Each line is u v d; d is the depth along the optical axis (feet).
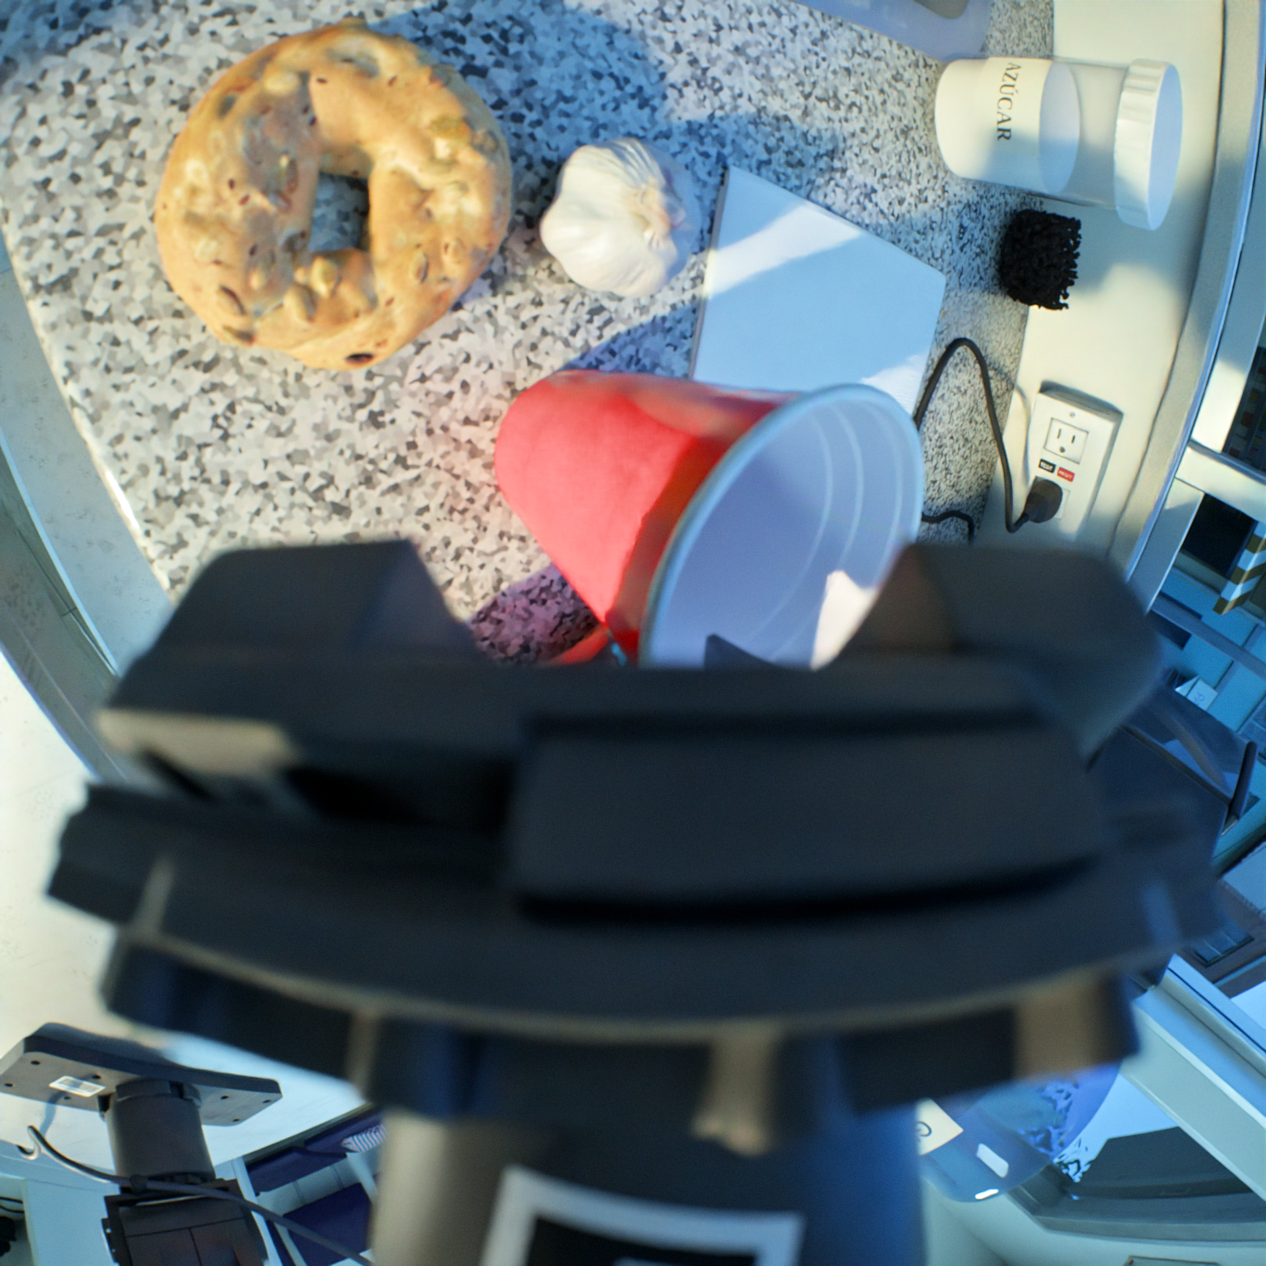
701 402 0.397
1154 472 1.093
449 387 0.547
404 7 0.295
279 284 0.343
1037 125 0.534
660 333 0.659
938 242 0.857
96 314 0.301
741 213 0.607
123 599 1.963
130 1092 0.607
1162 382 1.011
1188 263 0.806
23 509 1.940
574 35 0.386
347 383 0.481
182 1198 0.542
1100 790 0.909
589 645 0.403
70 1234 0.983
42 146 0.193
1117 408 1.151
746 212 0.610
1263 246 0.720
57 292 0.268
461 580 0.683
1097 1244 2.227
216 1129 0.900
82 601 1.829
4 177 0.185
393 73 0.279
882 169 0.692
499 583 0.719
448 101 0.311
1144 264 0.900
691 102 0.493
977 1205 3.831
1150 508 1.142
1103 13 0.579
